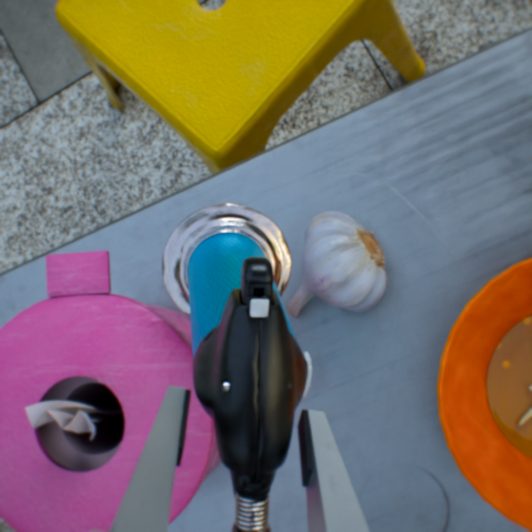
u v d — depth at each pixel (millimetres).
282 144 516
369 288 453
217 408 249
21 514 402
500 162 492
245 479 253
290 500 498
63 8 782
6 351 409
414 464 488
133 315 401
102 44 773
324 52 753
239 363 241
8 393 406
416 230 497
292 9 748
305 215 509
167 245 375
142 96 773
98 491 394
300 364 261
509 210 489
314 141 511
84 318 404
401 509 487
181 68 761
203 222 373
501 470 440
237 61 753
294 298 493
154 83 762
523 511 421
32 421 371
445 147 498
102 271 406
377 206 502
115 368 397
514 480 439
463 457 424
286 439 250
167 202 524
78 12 779
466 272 491
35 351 405
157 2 769
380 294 460
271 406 242
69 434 426
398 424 491
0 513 407
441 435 486
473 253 491
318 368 501
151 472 225
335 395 498
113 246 527
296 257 508
